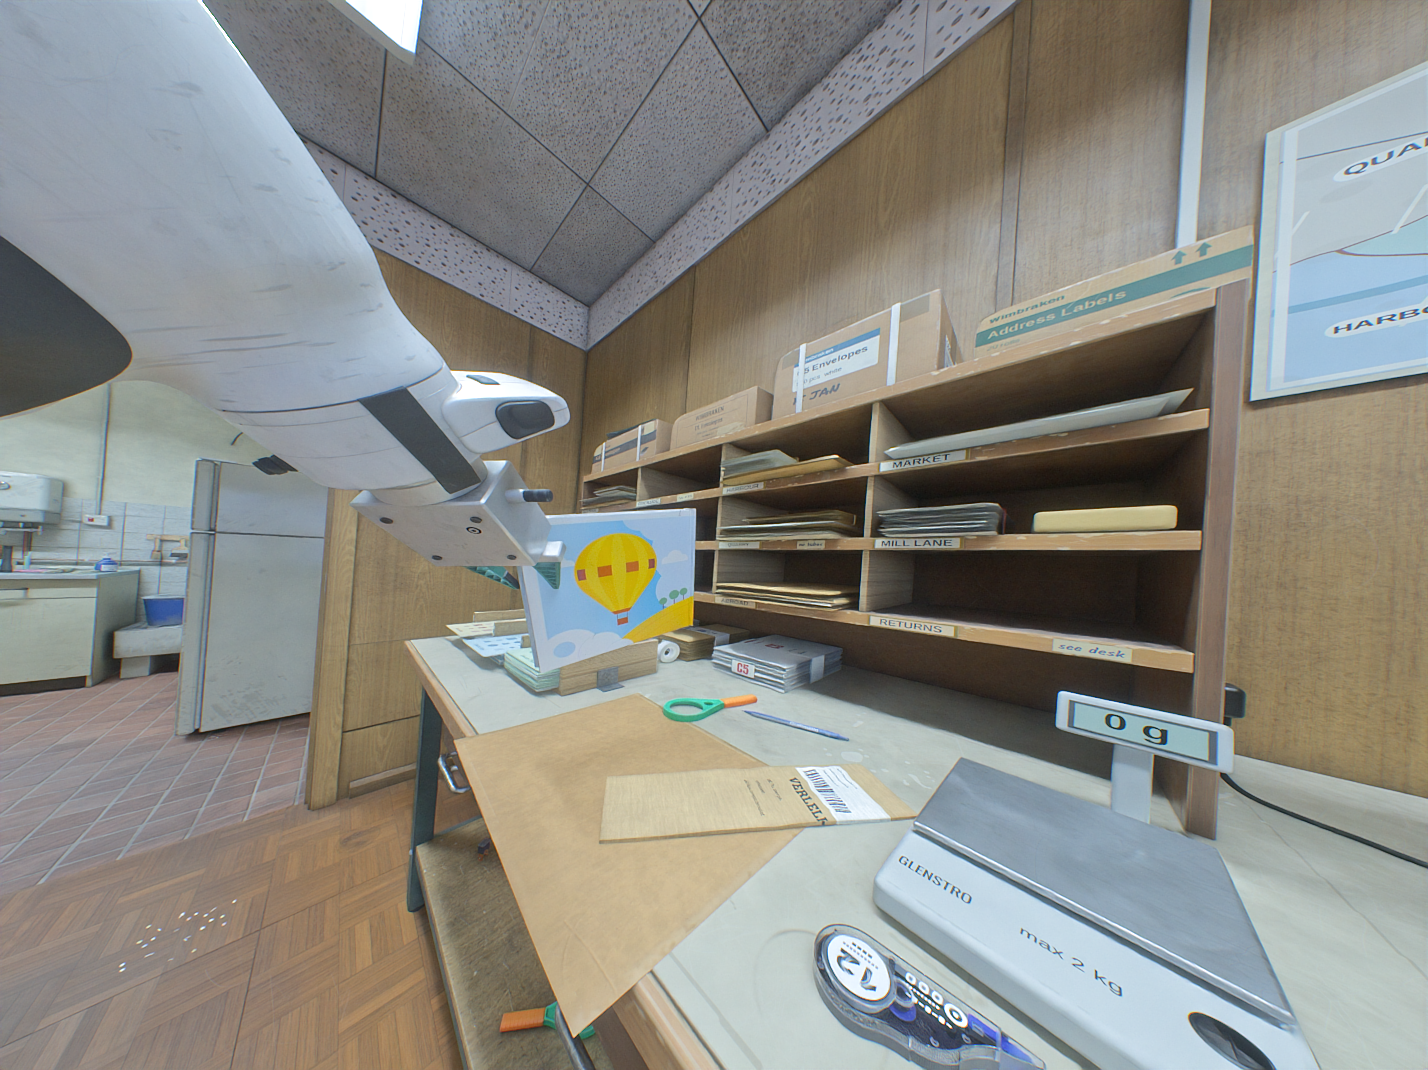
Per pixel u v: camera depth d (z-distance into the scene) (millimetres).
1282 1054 142
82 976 678
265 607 1634
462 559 246
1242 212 456
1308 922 222
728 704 514
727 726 458
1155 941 176
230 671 1571
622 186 1158
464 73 900
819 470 541
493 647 684
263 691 1641
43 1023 611
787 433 644
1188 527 329
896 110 766
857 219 814
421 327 1279
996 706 563
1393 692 375
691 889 228
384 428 138
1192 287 336
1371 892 245
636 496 938
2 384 90
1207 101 480
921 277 714
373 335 123
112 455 2318
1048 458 412
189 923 780
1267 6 451
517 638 765
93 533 2284
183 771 1299
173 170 78
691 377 1187
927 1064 149
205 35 78
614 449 1006
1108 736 292
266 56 883
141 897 833
